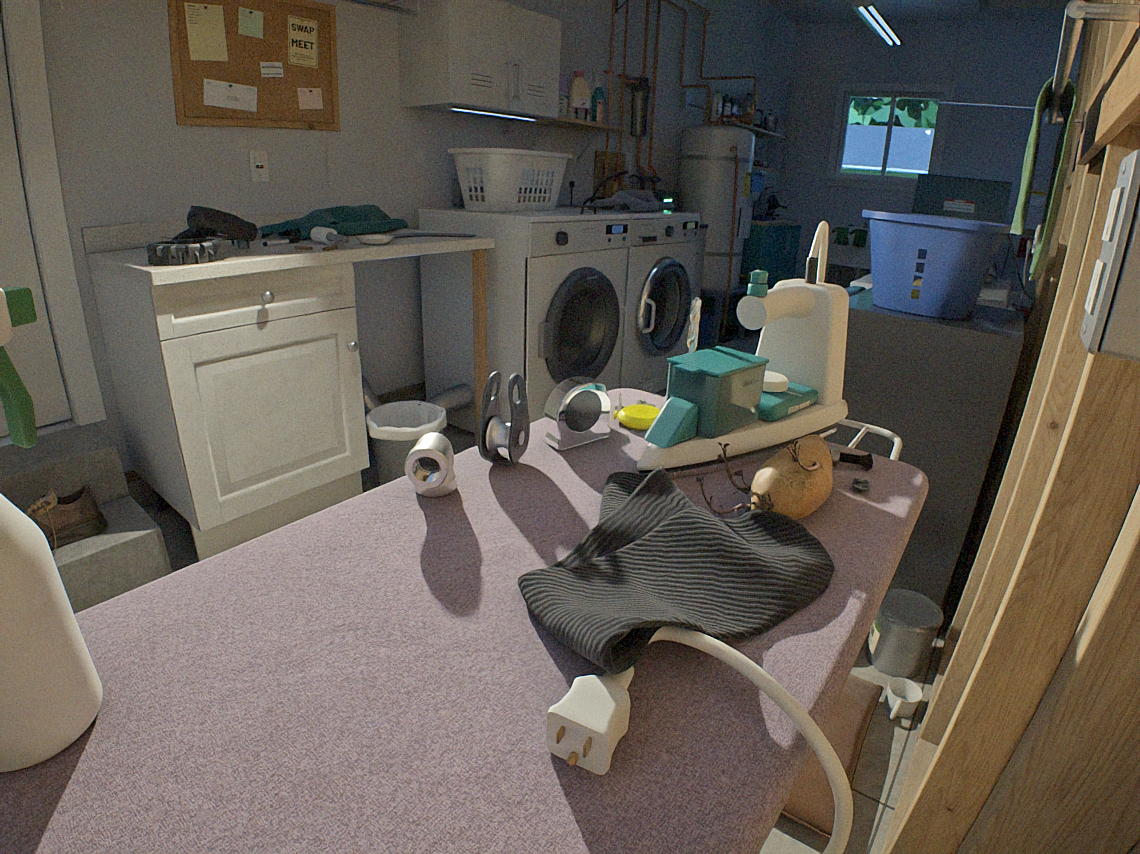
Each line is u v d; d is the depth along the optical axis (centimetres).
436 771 24.7
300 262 168.3
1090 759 32.3
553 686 29.6
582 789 24.2
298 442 186.9
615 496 45.9
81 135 162.6
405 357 287.8
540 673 30.3
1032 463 97.5
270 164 212.8
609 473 51.8
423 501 46.1
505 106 253.9
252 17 190.5
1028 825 35.6
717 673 30.7
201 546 175.0
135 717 25.6
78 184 165.9
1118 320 27.6
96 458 167.9
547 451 55.5
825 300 58.6
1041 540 65.5
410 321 284.6
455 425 282.5
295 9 201.2
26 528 22.3
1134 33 53.3
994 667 72.3
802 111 570.7
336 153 232.2
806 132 574.5
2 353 21.6
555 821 22.8
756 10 477.5
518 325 241.1
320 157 227.5
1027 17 427.0
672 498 43.9
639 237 282.7
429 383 285.9
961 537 146.8
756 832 22.7
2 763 21.3
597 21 330.2
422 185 269.3
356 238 212.1
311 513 204.6
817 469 43.7
